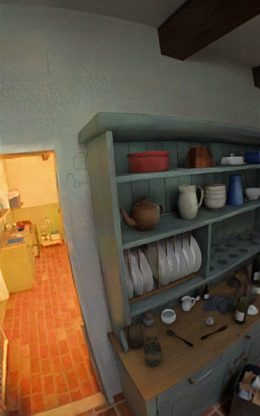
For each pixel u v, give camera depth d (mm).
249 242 1355
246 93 1488
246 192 1265
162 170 798
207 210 1110
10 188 4634
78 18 813
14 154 849
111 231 740
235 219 1489
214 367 914
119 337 953
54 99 836
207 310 1191
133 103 1023
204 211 1094
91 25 852
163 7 830
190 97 1198
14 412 1024
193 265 943
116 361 1110
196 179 1235
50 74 808
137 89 1022
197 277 1016
